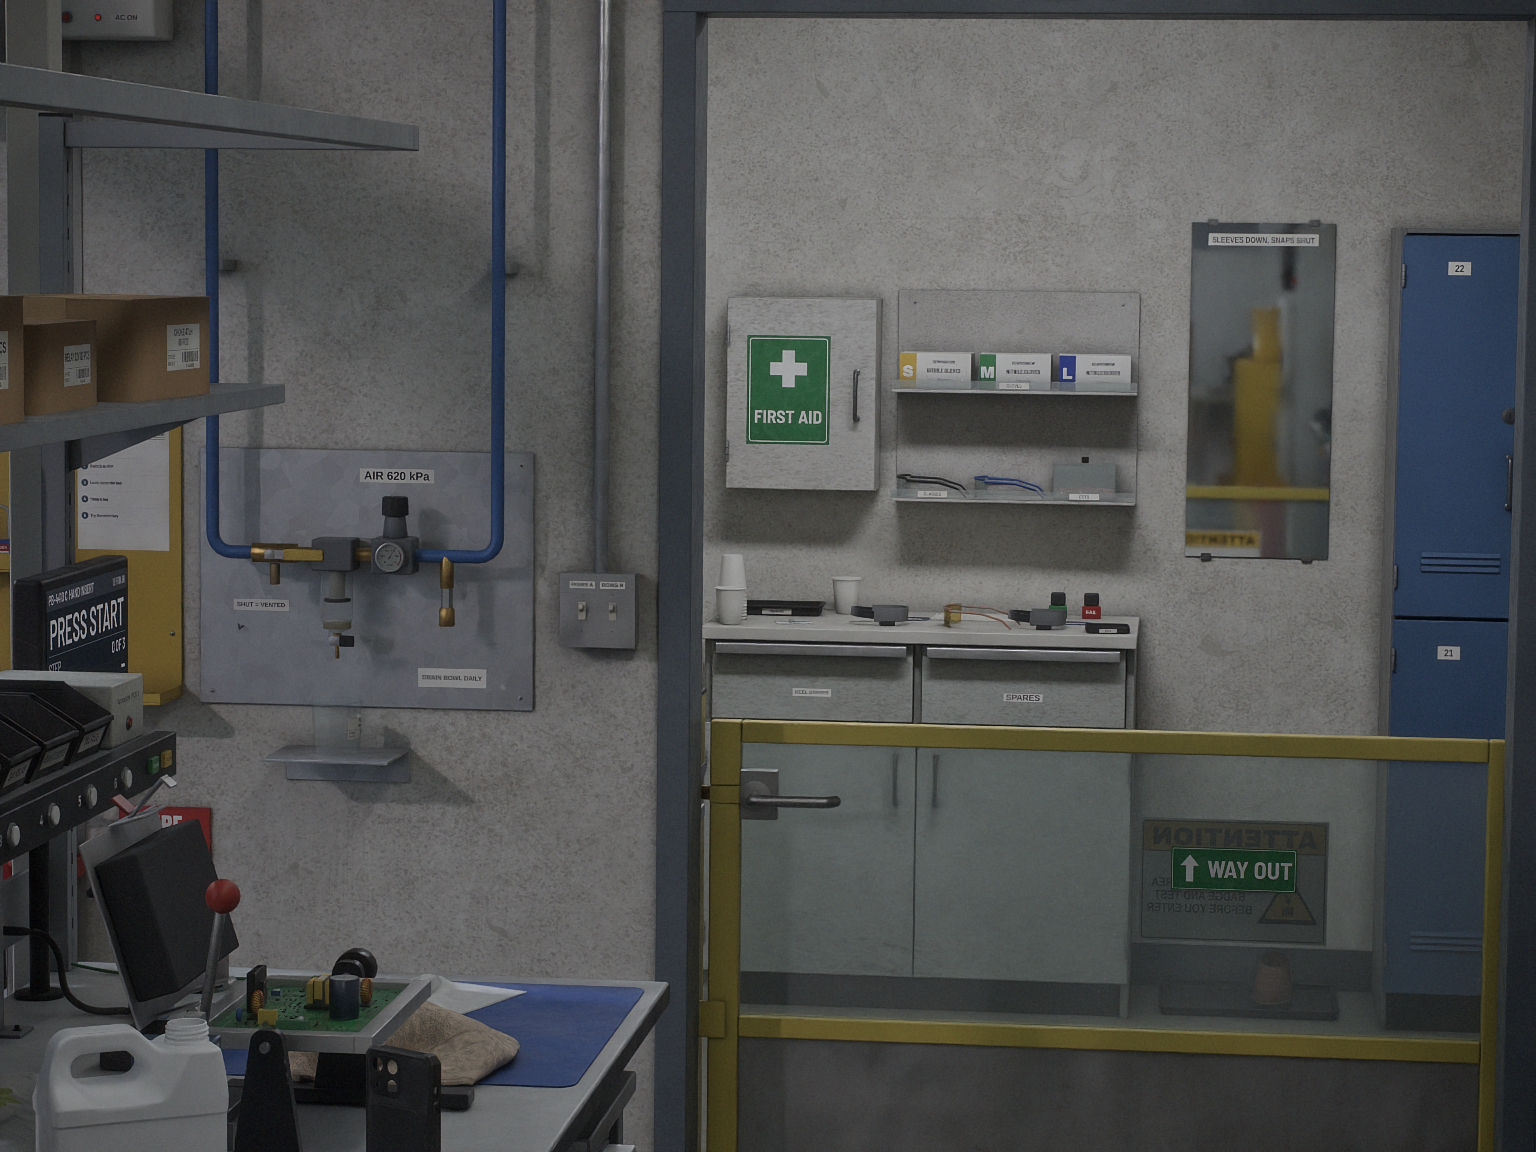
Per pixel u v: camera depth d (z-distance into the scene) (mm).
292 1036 3474
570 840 5787
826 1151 5963
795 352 8690
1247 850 5838
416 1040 3896
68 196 4377
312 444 5778
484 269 5721
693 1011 5854
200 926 3622
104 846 3554
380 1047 3303
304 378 5770
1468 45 8592
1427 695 8282
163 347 3948
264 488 5787
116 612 4365
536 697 5772
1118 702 8392
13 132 4470
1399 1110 5849
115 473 5812
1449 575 8252
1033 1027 5892
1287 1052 5847
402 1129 3289
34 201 4474
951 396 8799
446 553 5683
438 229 5724
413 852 5818
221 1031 3482
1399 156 8633
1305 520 8729
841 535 8867
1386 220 8650
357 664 5795
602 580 5689
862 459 8695
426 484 5756
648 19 5656
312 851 5837
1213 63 8664
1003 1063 5916
